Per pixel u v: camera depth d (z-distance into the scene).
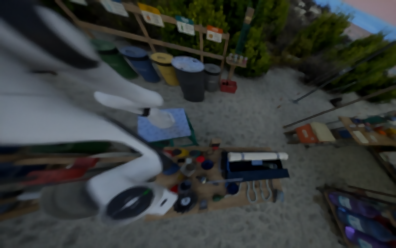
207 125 1.668
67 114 0.131
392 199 1.892
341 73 1.743
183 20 1.175
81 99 1.369
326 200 1.547
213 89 2.044
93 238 0.848
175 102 1.732
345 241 1.259
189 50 1.515
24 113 0.105
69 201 0.529
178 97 1.801
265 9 2.621
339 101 3.119
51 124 0.120
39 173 0.334
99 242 0.846
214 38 1.362
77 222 0.867
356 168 2.057
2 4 0.098
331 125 2.603
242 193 0.657
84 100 1.373
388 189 1.994
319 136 1.363
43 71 0.163
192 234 1.006
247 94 2.351
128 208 0.156
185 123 0.772
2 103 0.095
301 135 1.628
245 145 1.664
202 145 1.480
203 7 1.837
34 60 0.133
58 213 0.464
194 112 1.730
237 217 1.165
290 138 2.003
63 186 0.537
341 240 1.324
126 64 1.532
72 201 0.538
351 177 1.904
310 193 1.537
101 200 0.163
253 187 0.682
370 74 2.905
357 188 1.662
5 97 0.096
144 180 0.231
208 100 1.948
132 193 0.168
